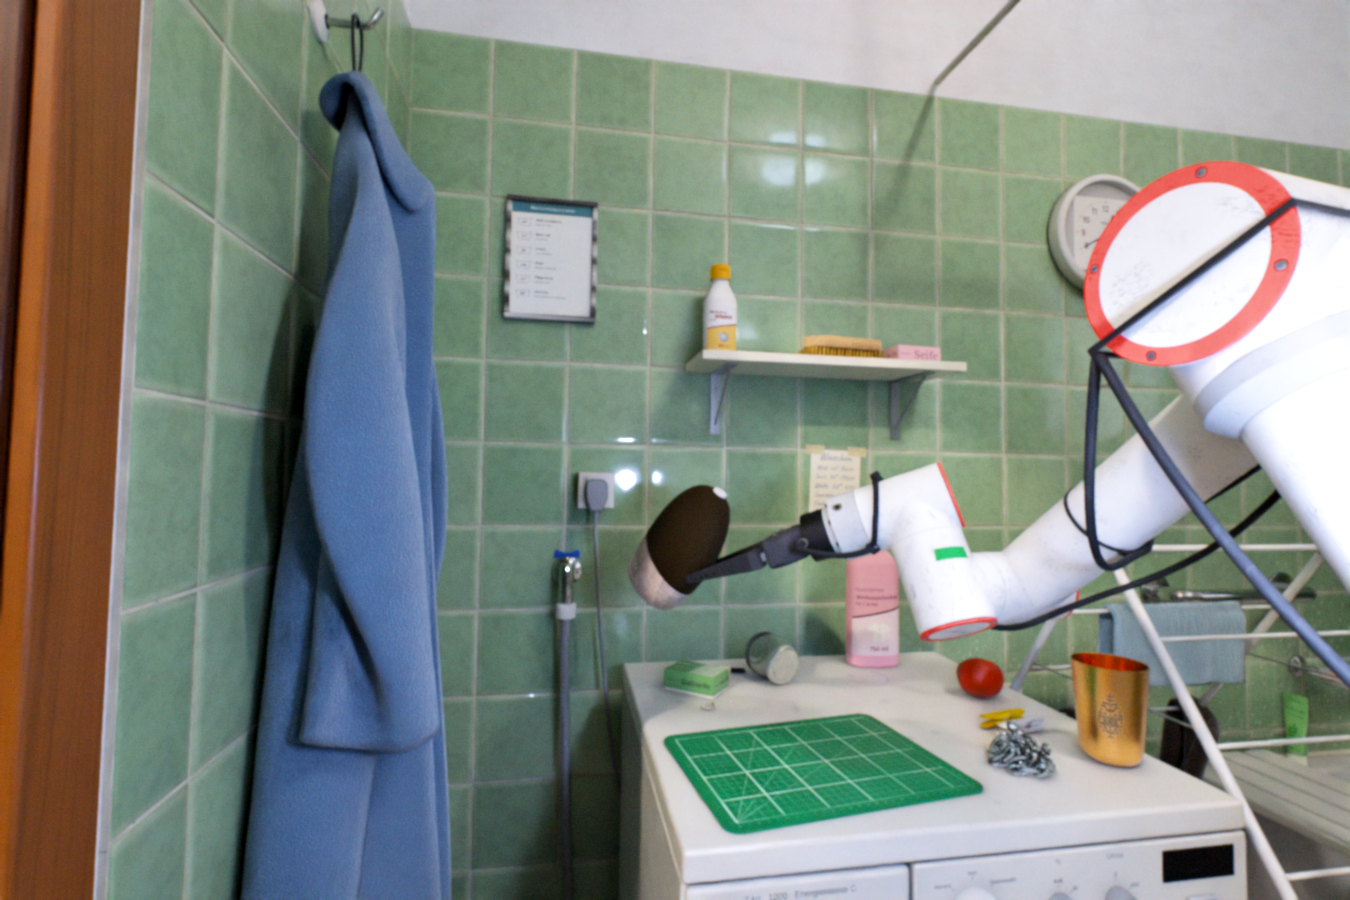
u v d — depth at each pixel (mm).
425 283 718
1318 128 1513
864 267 1284
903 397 1287
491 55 1171
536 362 1164
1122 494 561
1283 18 1508
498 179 1163
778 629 1221
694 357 1127
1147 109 1430
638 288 1202
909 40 1331
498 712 1125
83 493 372
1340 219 328
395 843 683
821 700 921
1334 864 1328
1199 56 1461
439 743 717
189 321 488
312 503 552
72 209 359
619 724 1161
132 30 405
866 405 1272
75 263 362
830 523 733
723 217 1238
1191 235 362
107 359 389
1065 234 1325
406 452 625
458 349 1138
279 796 567
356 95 695
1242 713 1399
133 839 436
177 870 488
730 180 1241
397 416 619
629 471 1183
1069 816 616
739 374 1228
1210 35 1469
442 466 738
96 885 412
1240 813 647
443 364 1133
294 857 567
